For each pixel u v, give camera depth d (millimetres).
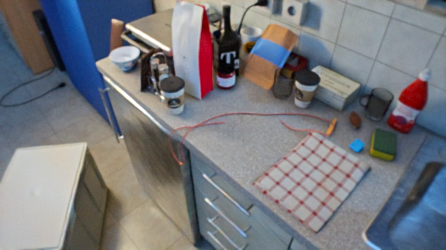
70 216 1253
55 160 1456
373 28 890
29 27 2559
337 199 726
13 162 1446
